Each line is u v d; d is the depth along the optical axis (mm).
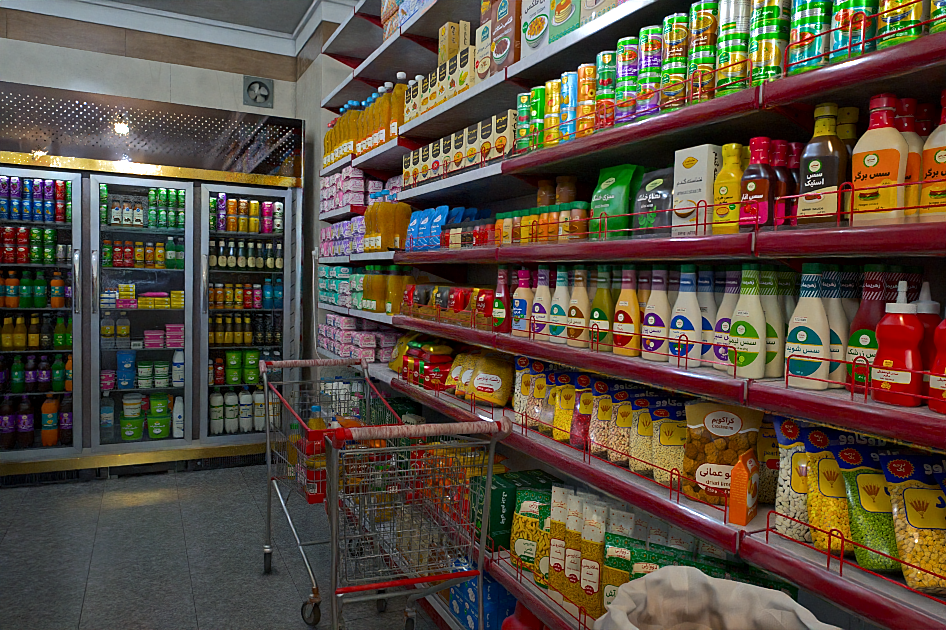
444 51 2576
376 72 3541
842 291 1238
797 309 1201
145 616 2667
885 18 1050
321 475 2557
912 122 1091
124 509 3840
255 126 4583
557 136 1919
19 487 4166
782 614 1131
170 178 4409
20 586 2886
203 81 5117
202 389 4531
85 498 4002
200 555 3251
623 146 1661
